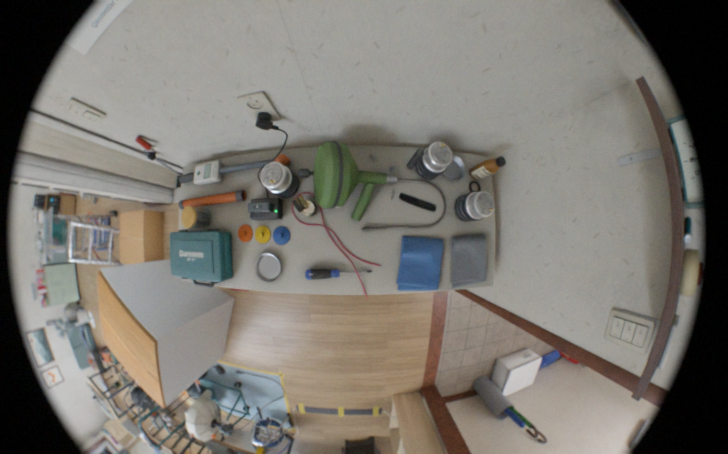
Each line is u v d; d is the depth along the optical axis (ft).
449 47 0.683
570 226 1.032
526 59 0.570
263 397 4.291
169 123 1.080
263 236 1.912
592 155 0.719
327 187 1.406
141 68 0.441
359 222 1.929
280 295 4.292
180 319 2.505
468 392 4.232
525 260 1.610
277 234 1.914
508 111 1.112
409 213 1.929
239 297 4.292
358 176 1.611
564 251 1.097
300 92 1.134
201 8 0.317
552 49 0.410
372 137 1.888
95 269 4.292
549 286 1.242
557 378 3.247
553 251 1.229
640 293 0.335
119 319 1.716
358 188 1.929
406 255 1.864
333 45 0.741
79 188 1.290
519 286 1.670
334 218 1.929
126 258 3.506
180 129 1.227
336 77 1.009
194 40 0.473
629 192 0.446
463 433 2.813
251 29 0.542
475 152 2.022
